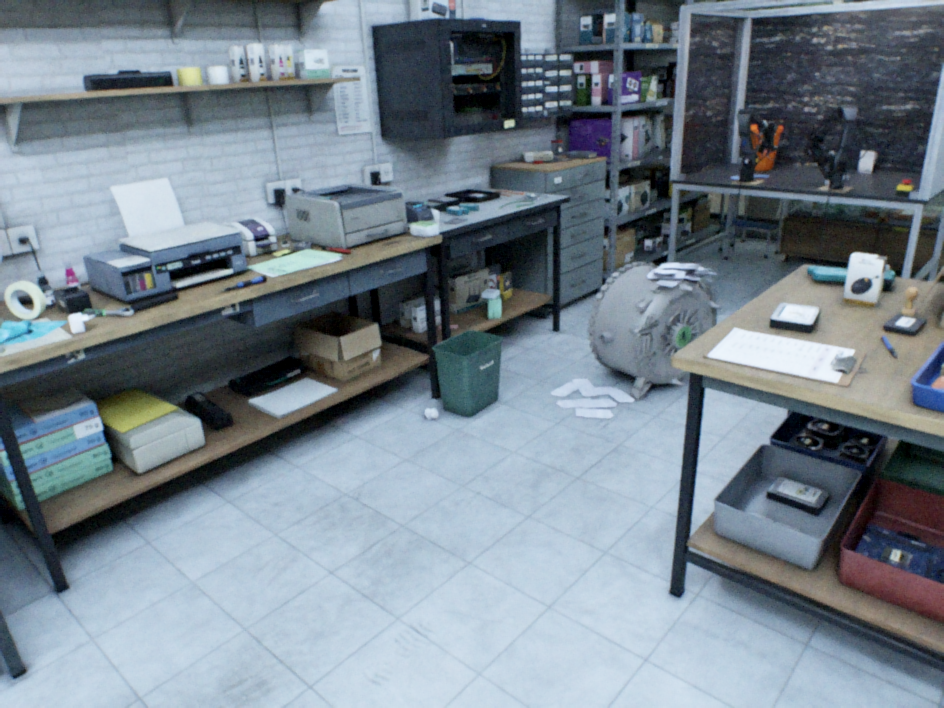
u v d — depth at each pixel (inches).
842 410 55.25
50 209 91.53
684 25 154.34
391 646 70.46
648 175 200.27
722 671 65.54
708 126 176.62
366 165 130.32
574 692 64.19
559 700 63.44
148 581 81.25
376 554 84.30
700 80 167.64
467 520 89.94
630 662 67.14
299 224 111.07
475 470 101.17
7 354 70.25
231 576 81.56
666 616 72.57
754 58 180.58
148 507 95.74
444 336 125.15
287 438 112.71
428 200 139.93
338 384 112.79
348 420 117.71
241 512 93.75
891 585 61.23
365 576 80.64
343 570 81.79
